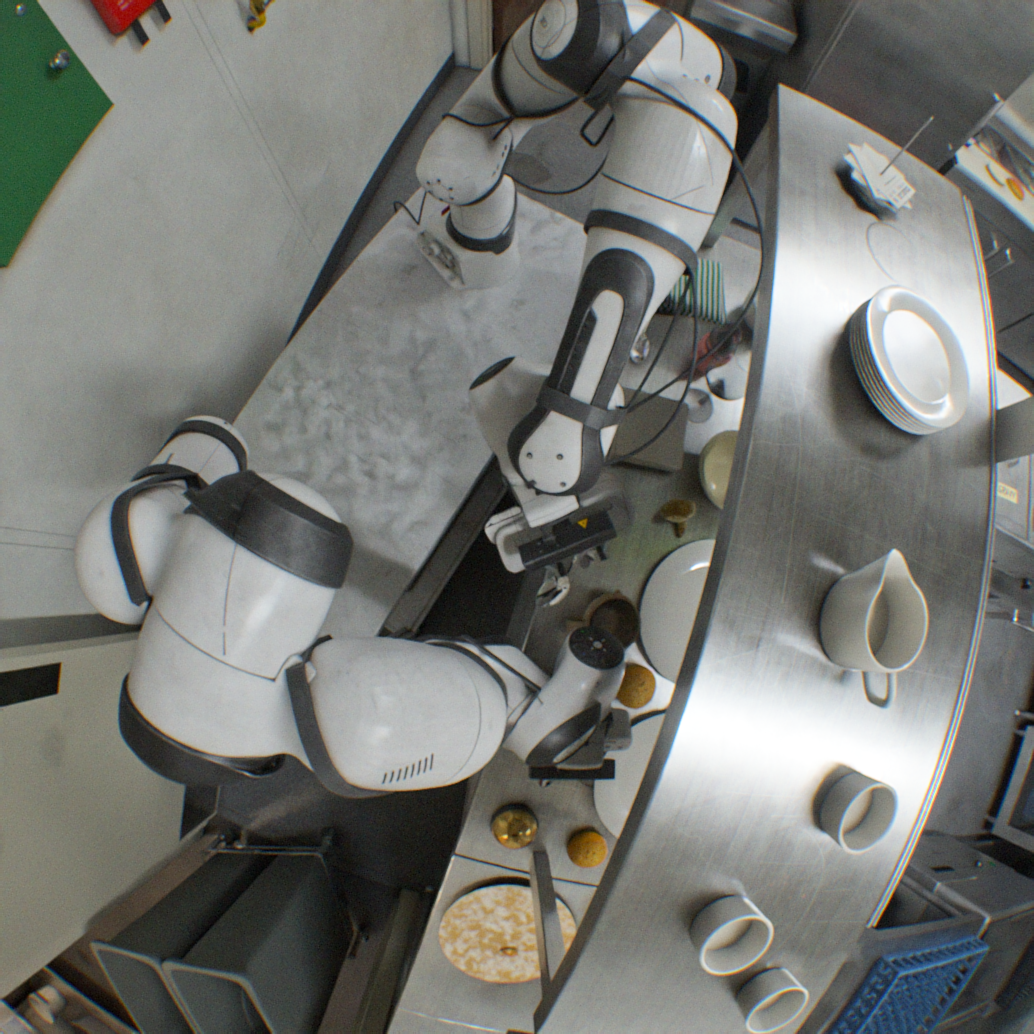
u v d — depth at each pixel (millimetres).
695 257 396
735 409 878
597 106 339
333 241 1766
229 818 1616
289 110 1140
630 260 368
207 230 1079
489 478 1621
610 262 373
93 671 872
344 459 881
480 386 562
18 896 556
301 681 263
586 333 407
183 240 1009
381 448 883
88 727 861
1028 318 1390
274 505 261
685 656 449
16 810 608
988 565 426
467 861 800
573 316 407
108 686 931
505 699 401
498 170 596
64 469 877
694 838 396
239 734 255
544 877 699
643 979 375
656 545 849
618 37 277
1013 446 409
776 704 411
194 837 1531
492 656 547
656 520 853
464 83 2015
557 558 632
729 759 406
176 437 490
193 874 1255
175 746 236
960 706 408
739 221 1918
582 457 469
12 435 702
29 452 760
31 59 315
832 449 440
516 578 1735
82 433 907
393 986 1054
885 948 747
